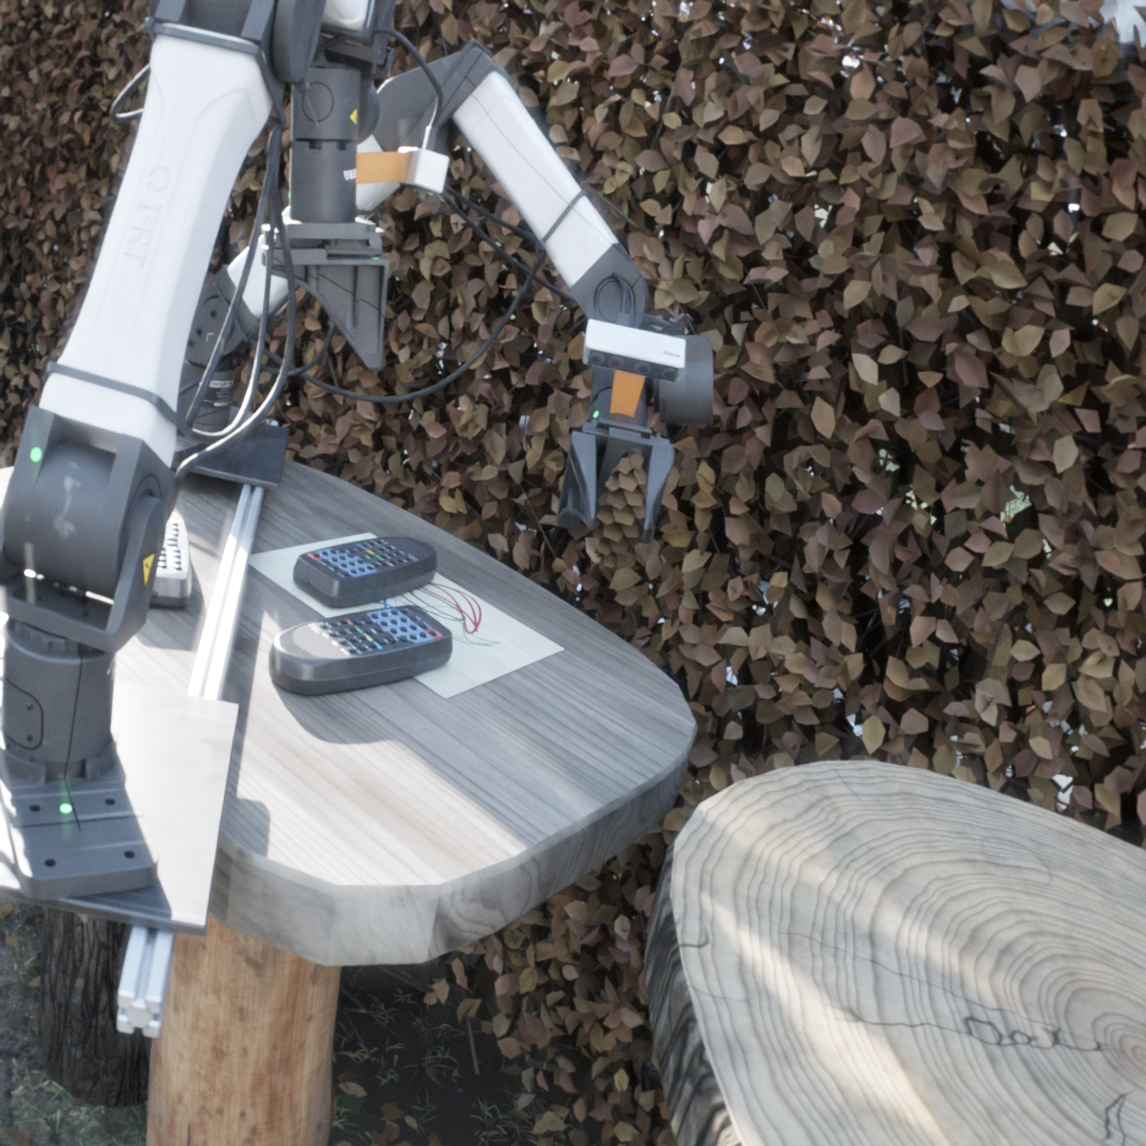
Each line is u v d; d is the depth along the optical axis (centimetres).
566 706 84.2
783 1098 44.8
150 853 47.3
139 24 185.5
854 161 114.5
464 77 91.6
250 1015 87.8
